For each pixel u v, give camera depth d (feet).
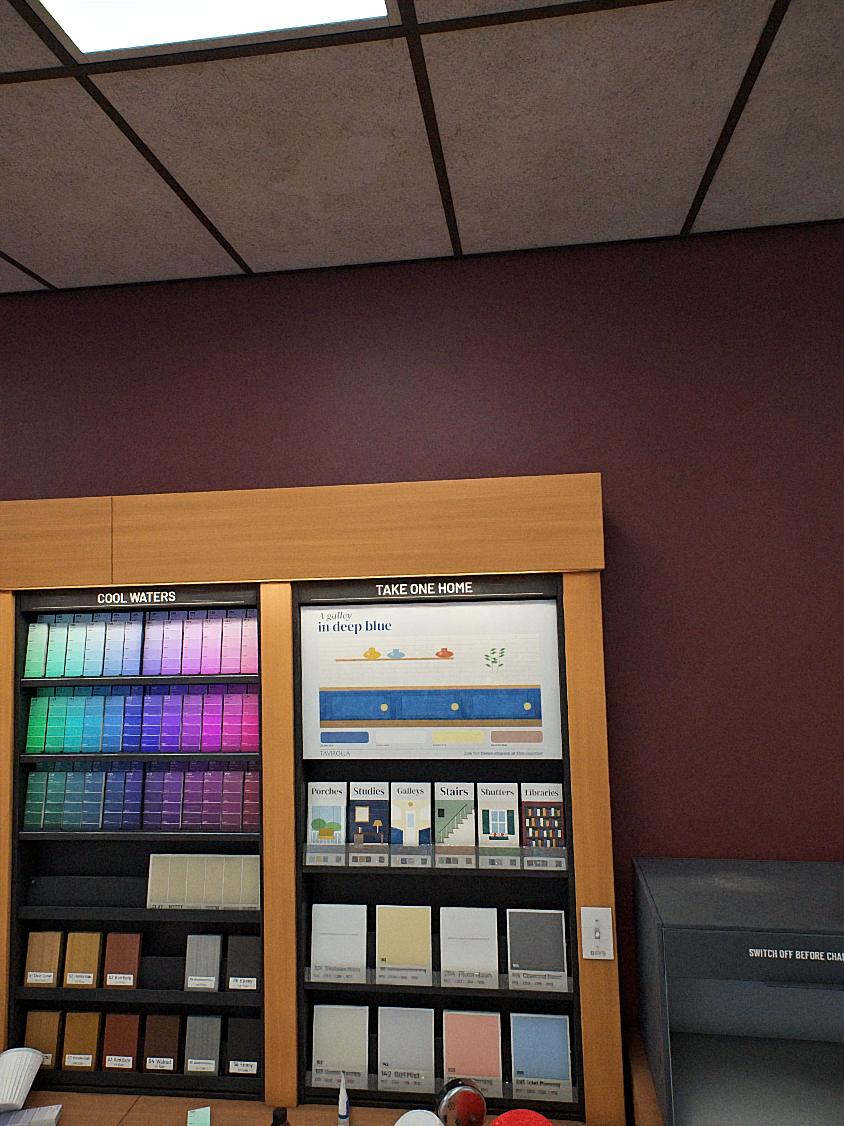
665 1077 5.116
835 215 6.578
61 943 6.721
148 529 6.177
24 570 6.302
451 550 5.835
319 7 4.151
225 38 4.341
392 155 5.482
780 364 6.693
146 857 6.825
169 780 6.649
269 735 6.383
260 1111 6.159
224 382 7.381
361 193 5.971
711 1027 6.274
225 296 7.429
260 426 7.307
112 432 7.509
